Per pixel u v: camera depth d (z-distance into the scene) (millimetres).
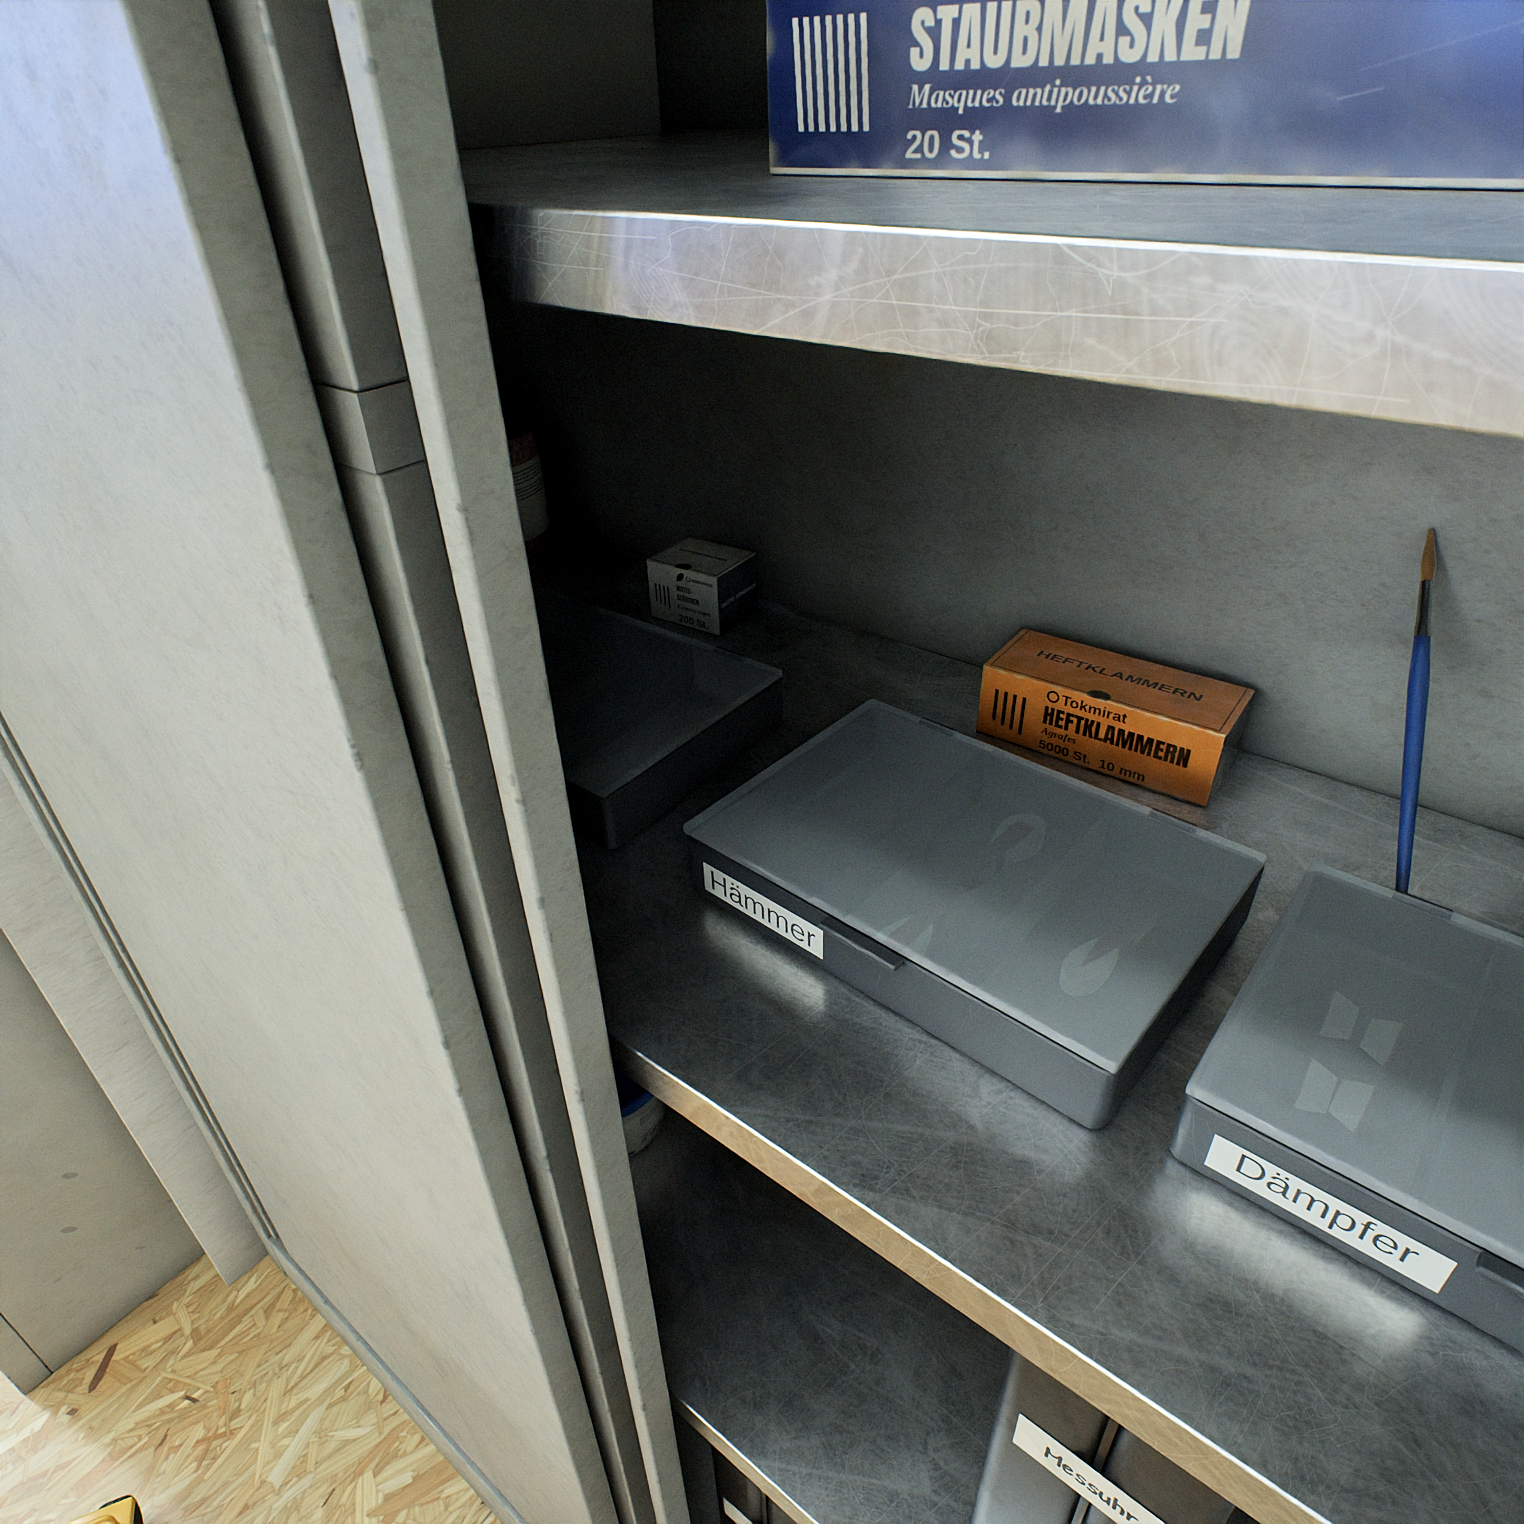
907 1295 705
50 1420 1084
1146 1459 425
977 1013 427
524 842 358
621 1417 676
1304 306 164
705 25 648
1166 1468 418
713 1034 461
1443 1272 341
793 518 790
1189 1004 468
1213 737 566
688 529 870
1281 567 577
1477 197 212
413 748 380
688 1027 465
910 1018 461
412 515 322
